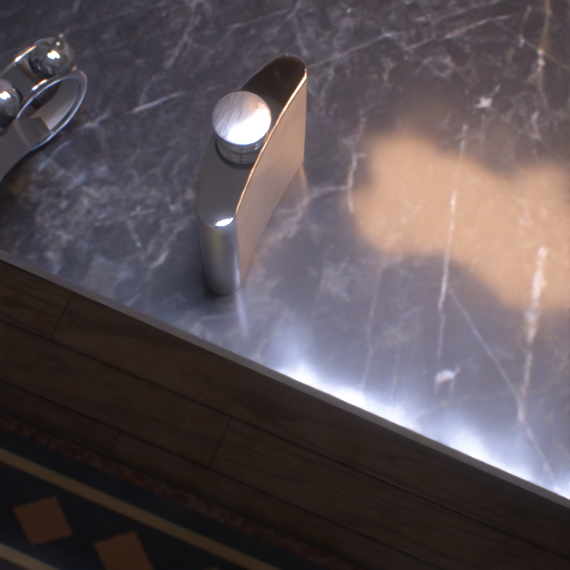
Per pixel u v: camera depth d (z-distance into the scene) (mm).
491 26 747
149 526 1363
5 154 640
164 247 709
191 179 720
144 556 1354
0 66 676
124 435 1397
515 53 742
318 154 724
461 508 1374
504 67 740
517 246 709
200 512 1367
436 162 723
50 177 720
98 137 727
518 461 675
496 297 700
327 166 722
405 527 1368
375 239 710
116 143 726
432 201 716
